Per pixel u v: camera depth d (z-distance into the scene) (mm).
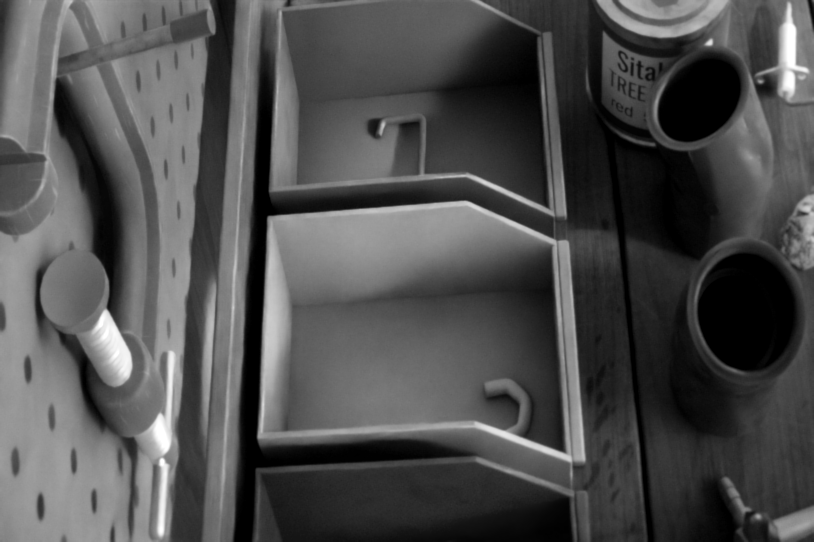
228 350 722
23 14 396
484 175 868
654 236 833
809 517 721
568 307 771
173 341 618
